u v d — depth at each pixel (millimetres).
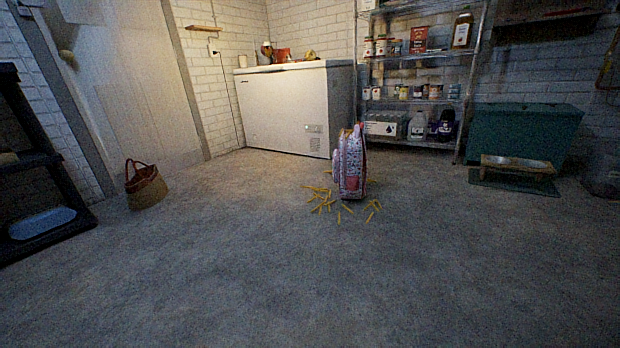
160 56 1876
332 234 1196
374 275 945
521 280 876
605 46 1466
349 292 882
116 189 1787
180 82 2038
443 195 1460
